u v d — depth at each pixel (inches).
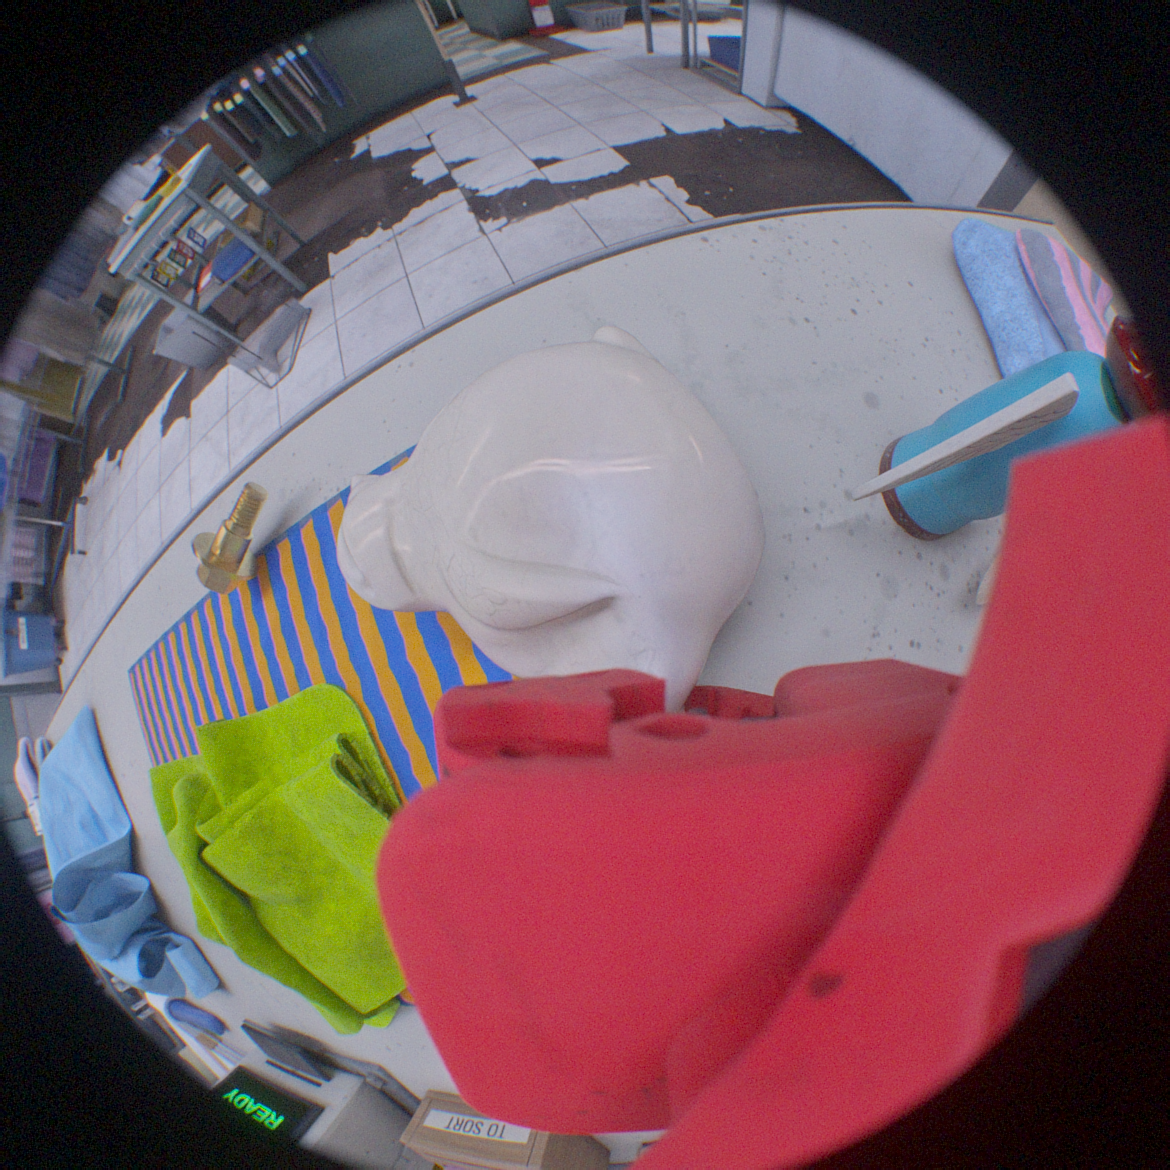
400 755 5.46
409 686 5.48
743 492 2.97
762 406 4.93
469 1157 2.92
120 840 6.47
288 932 4.66
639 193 42.24
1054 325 2.85
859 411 4.70
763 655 4.81
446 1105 4.66
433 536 3.26
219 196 68.58
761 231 4.99
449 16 60.13
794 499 4.83
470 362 5.61
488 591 2.92
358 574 3.82
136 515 56.94
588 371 3.00
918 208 4.54
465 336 5.66
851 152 36.77
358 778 5.07
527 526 2.93
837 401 4.76
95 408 70.42
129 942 5.00
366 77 40.27
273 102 30.76
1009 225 3.84
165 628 6.67
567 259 43.18
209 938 4.27
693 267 5.15
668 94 42.70
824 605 4.71
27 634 49.70
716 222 5.16
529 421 2.90
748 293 5.00
